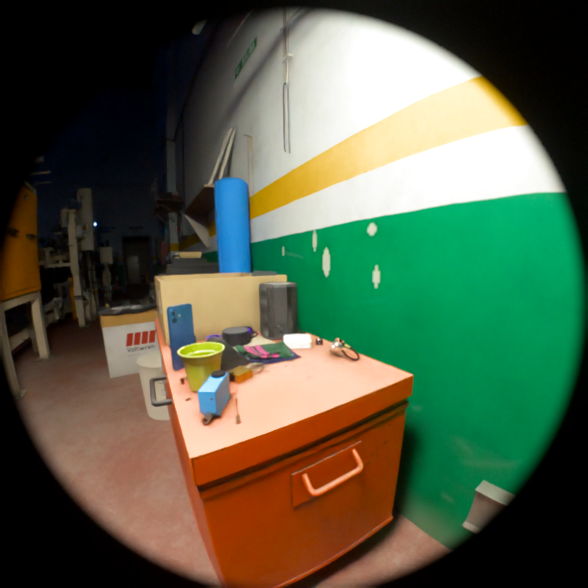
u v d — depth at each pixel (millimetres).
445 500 651
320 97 959
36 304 2147
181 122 3917
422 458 721
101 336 3104
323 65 916
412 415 747
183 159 3749
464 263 584
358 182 848
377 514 607
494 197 506
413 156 663
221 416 433
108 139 8774
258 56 1384
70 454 1032
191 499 660
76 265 3443
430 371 687
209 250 2750
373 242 822
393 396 546
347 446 503
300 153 1121
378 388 521
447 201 601
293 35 1056
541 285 448
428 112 602
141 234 9925
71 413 1380
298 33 1020
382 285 807
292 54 1084
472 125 516
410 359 742
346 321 969
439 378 665
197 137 2905
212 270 1962
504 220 496
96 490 853
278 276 1002
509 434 510
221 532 378
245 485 391
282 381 563
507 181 477
